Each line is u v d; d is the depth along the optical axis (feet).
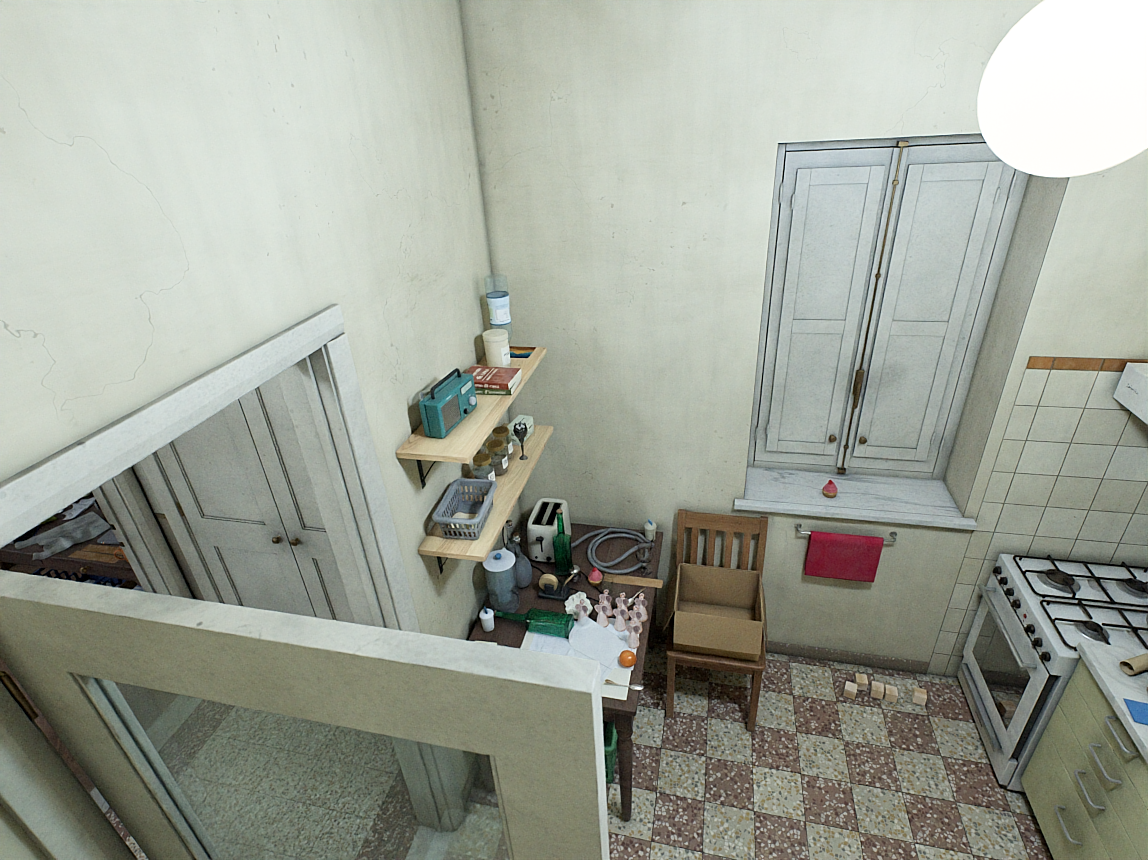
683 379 8.380
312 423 5.215
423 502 6.689
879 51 6.162
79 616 2.360
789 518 9.052
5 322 2.657
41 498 2.787
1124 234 6.418
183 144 3.473
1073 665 6.924
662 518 9.597
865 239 7.794
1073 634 7.150
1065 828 6.727
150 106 3.262
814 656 10.197
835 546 8.832
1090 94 2.412
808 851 7.672
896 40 6.089
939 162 7.263
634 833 7.980
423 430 6.389
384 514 5.774
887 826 7.869
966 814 7.939
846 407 8.980
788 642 10.220
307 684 2.213
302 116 4.427
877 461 9.274
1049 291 6.834
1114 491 7.728
